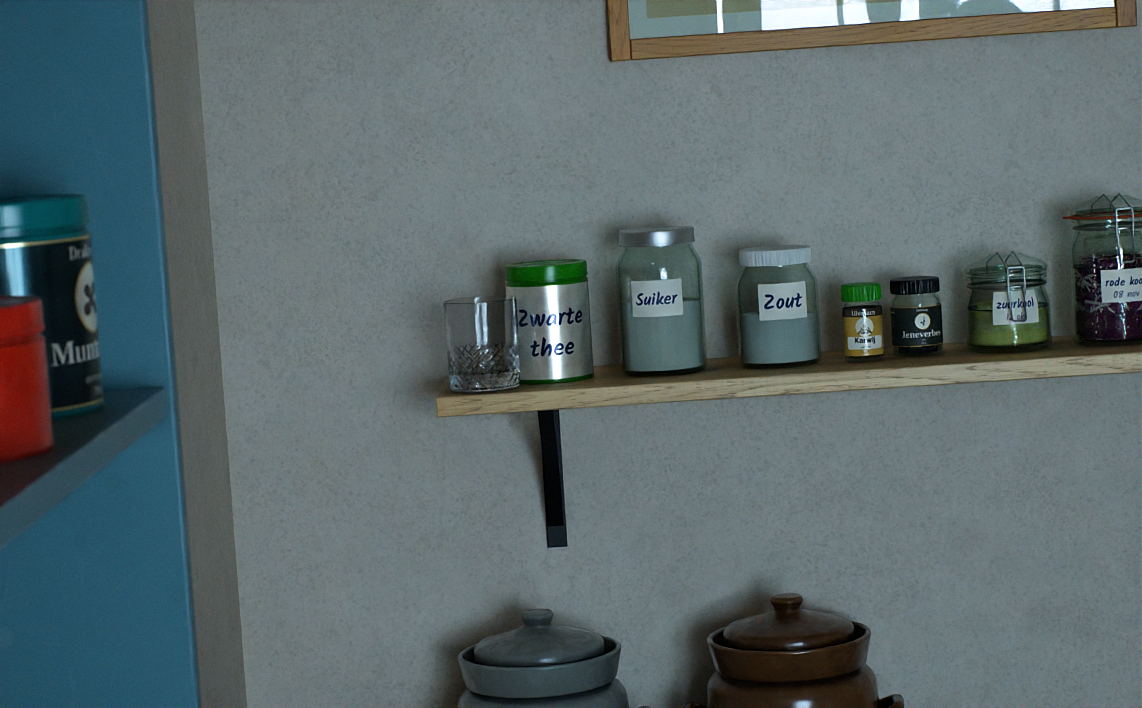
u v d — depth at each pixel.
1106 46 3.233
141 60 1.667
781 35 3.216
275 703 3.327
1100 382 3.273
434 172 3.260
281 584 3.312
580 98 3.248
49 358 1.544
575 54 3.243
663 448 3.289
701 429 3.286
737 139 3.250
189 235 3.101
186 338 3.035
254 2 3.243
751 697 3.092
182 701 1.707
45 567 1.700
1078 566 3.296
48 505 1.327
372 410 3.289
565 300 3.114
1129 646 3.305
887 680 3.313
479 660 3.142
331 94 3.252
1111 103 3.240
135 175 1.674
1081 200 3.252
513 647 3.122
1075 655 3.307
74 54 1.668
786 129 3.248
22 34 1.667
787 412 3.282
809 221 3.259
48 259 1.541
